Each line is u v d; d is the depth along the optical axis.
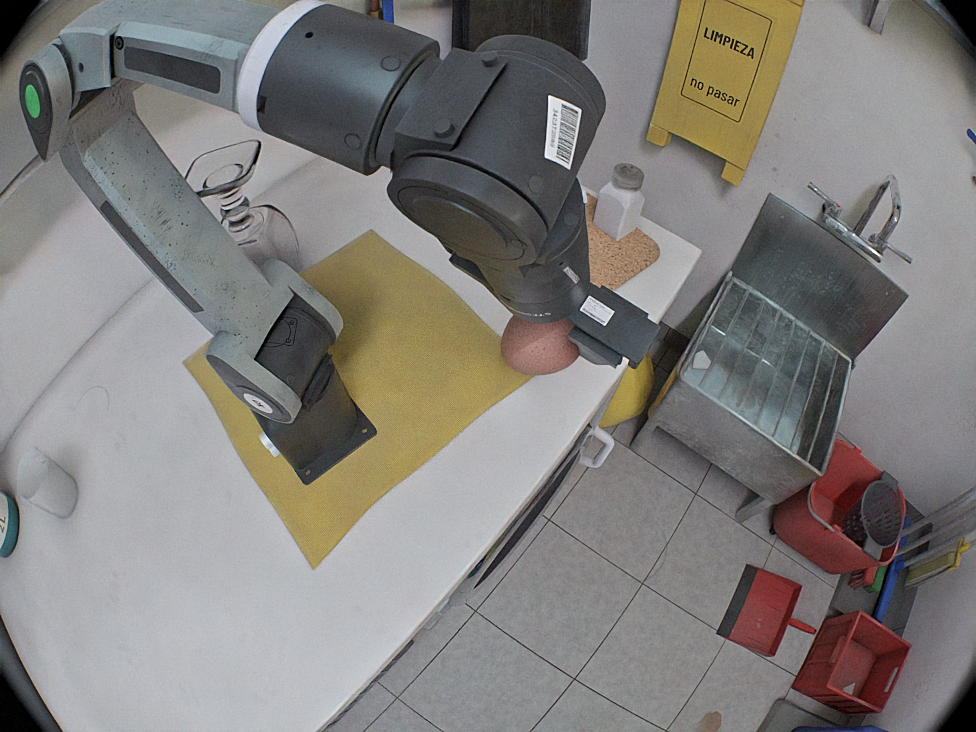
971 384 0.801
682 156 1.122
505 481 0.439
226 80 0.133
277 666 0.330
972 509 0.720
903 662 0.786
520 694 1.040
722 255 1.253
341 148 0.144
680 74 0.885
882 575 1.079
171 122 0.462
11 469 0.385
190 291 0.266
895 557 1.065
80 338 0.498
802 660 1.031
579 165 0.158
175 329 0.521
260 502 0.414
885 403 1.110
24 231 0.336
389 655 0.348
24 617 0.275
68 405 0.451
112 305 0.530
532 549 1.266
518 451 0.455
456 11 0.676
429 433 0.461
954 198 0.605
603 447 0.925
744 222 1.129
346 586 0.378
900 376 1.017
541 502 1.034
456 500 0.427
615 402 1.293
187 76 0.132
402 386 0.488
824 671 0.888
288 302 0.354
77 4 0.203
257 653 0.334
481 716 1.003
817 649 1.011
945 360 0.856
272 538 0.396
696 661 1.073
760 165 0.983
